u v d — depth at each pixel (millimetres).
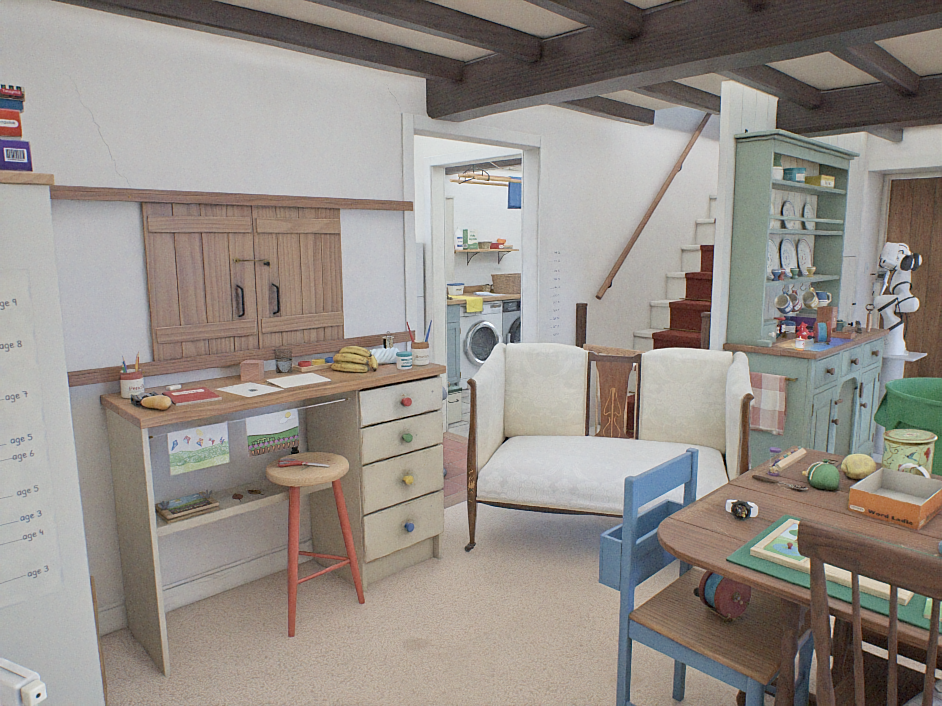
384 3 2094
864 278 5091
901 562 1063
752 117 3492
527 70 2685
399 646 2327
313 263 2804
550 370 3357
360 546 2664
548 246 3904
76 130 2166
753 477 1887
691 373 3164
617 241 4390
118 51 2225
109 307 2297
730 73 2817
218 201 2474
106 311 2292
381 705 2024
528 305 3939
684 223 4974
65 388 1220
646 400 3267
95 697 1314
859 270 4996
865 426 4010
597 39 2433
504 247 7410
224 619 2496
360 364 2679
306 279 2790
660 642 1671
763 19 1995
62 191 2115
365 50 2604
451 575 2830
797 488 1808
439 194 4705
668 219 4808
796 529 1515
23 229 1147
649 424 3260
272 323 2693
